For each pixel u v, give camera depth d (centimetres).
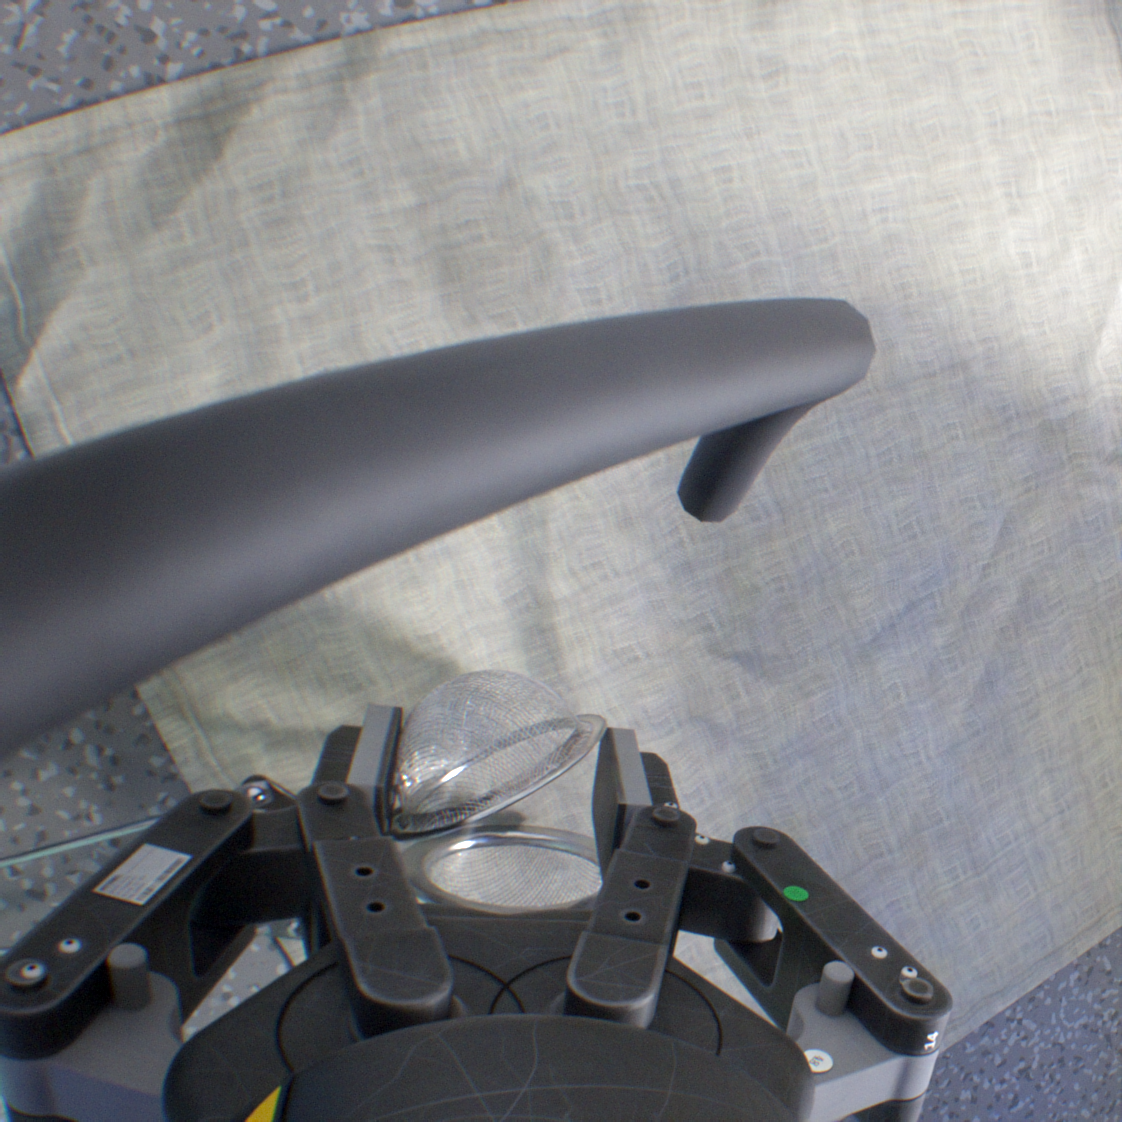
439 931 13.0
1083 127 28.9
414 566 20.4
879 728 27.9
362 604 19.9
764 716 25.9
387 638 20.3
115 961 9.8
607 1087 8.4
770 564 25.4
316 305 18.4
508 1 19.5
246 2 16.3
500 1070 8.0
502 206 20.3
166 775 17.8
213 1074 9.1
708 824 25.4
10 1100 8.6
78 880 16.8
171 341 16.8
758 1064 12.8
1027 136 27.8
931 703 28.8
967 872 30.4
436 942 11.6
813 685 26.6
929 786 29.2
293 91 17.3
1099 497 31.3
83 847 16.8
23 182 14.4
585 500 22.5
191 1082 9.0
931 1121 31.1
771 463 25.0
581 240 21.4
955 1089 31.5
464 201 19.8
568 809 23.2
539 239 20.9
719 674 25.0
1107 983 34.7
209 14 16.0
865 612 27.2
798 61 23.6
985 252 27.7
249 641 18.5
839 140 24.7
